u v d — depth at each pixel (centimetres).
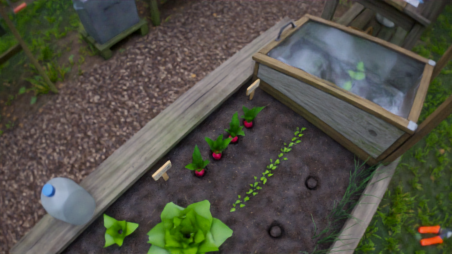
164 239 68.1
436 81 191.7
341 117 84.8
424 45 223.7
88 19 165.7
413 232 124.1
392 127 70.9
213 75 103.3
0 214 121.5
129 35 207.6
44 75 159.2
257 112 92.7
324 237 75.7
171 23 216.6
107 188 76.9
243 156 90.3
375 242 123.5
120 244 69.4
